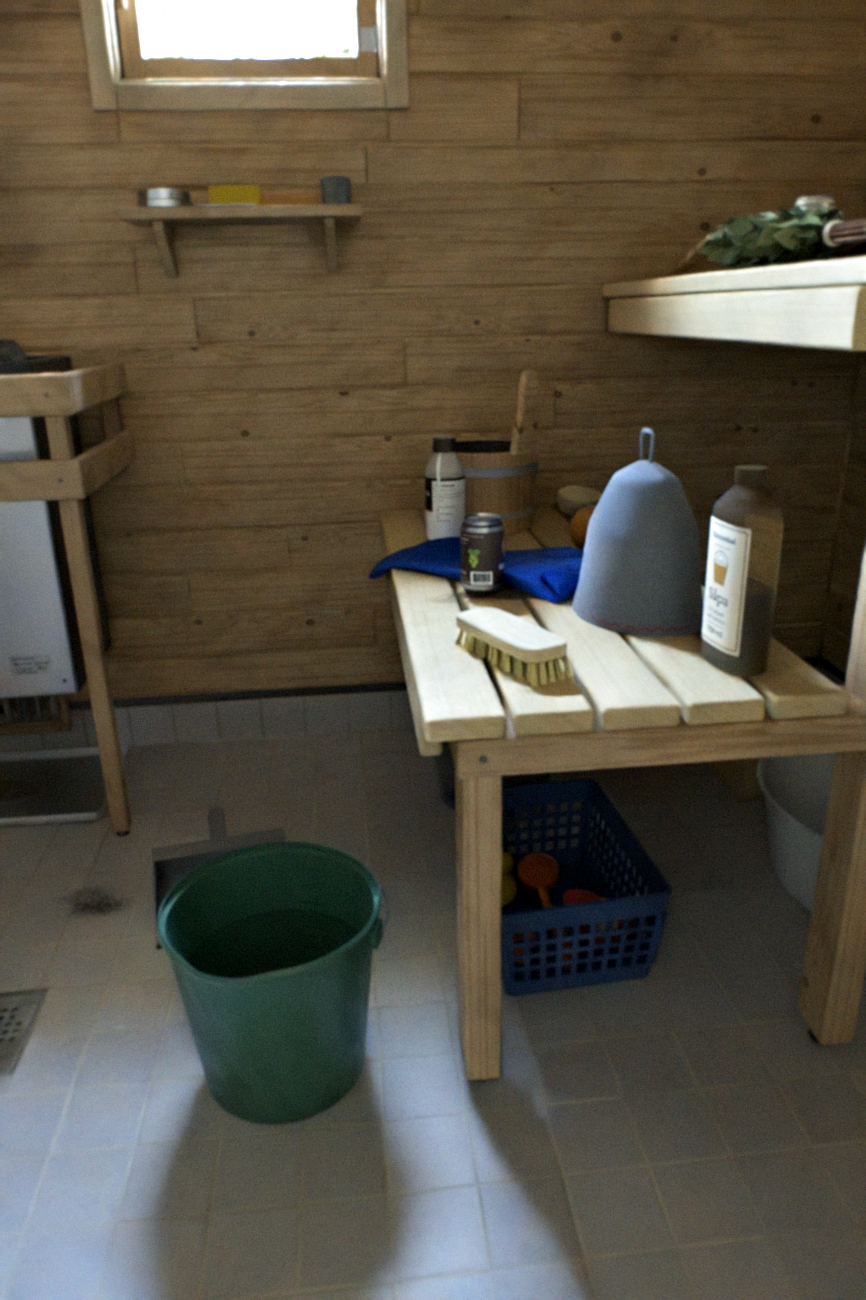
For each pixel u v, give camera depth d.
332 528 1.987
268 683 2.094
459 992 1.165
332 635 2.071
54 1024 1.284
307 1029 1.059
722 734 1.002
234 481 1.931
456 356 1.891
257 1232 0.985
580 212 1.820
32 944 1.450
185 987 1.063
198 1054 1.227
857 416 1.997
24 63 1.638
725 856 1.643
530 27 1.701
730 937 1.431
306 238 1.788
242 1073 1.077
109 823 1.794
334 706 2.130
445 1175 1.047
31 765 2.030
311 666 2.091
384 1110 1.135
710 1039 1.233
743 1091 1.149
